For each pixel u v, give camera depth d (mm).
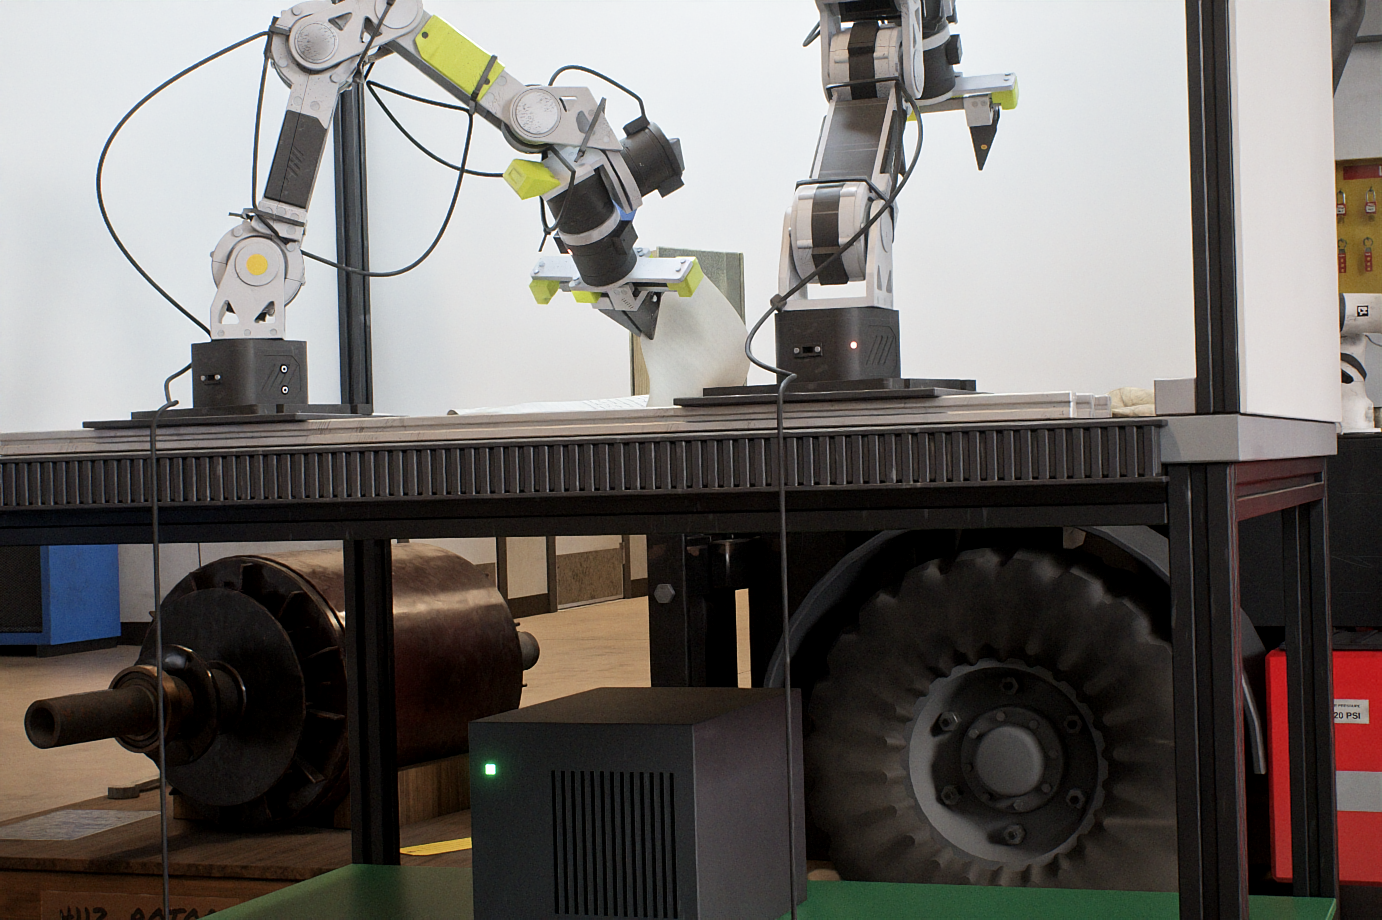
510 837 2226
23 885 3484
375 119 2842
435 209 2816
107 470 1924
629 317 2149
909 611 3136
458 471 1811
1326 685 2412
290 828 3680
